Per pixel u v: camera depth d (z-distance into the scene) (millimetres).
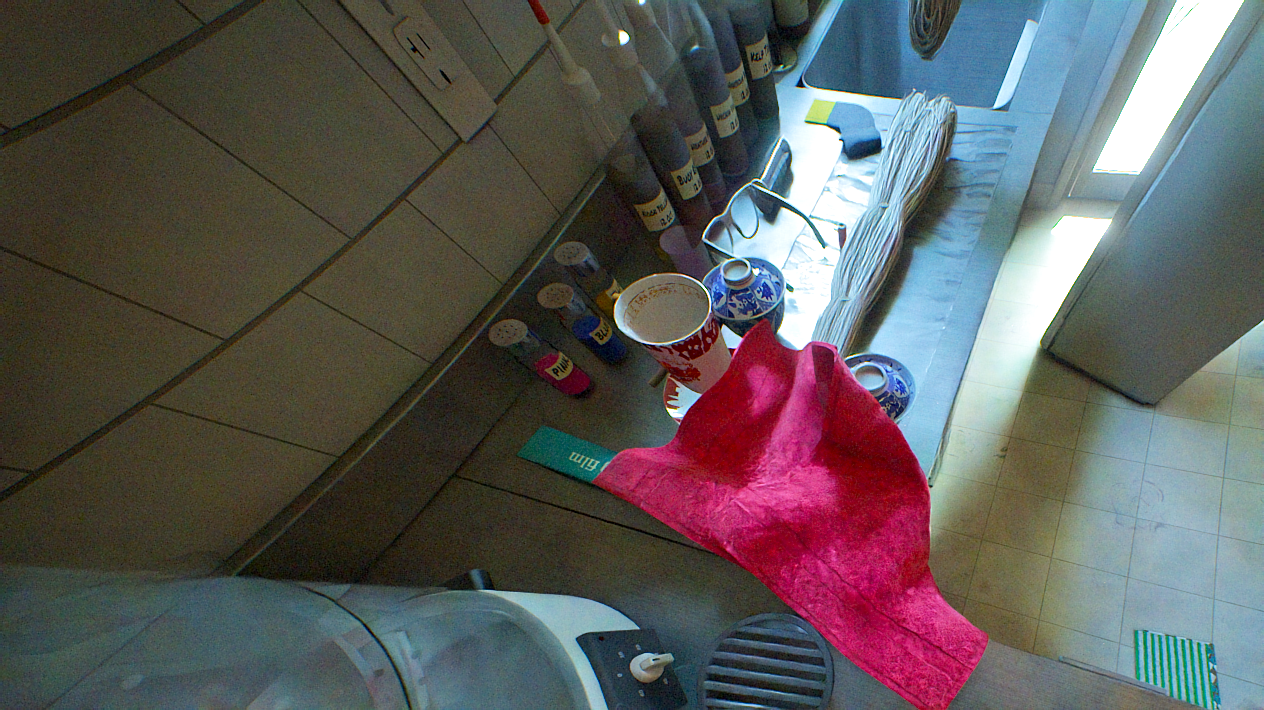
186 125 274
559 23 422
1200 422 1399
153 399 283
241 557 325
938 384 426
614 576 367
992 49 739
